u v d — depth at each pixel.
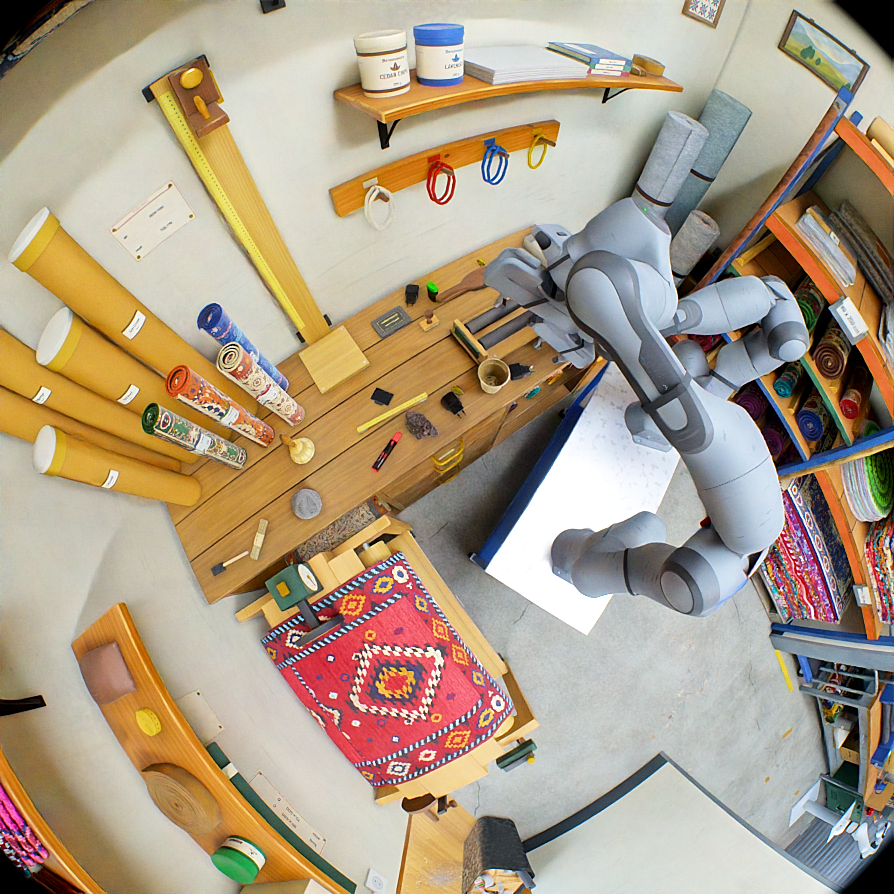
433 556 1.760
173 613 0.777
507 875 0.872
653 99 0.806
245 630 1.053
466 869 1.003
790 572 1.306
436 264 1.214
